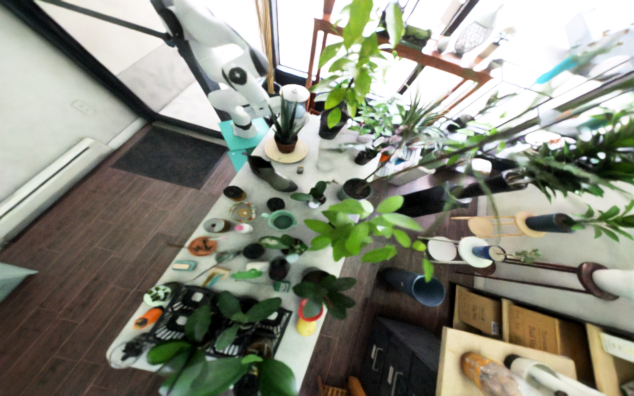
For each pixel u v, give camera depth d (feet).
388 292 4.981
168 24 2.116
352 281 2.007
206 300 2.191
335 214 1.999
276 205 2.681
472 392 2.403
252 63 1.974
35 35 3.236
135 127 5.492
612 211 3.380
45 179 4.080
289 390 1.584
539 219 4.043
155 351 1.580
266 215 2.441
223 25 1.935
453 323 4.710
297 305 2.493
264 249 2.528
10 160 3.624
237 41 1.977
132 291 4.148
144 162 5.257
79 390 3.471
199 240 2.589
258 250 2.417
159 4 2.225
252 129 3.903
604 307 3.255
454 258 5.646
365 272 5.083
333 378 4.116
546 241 4.390
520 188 3.100
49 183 4.149
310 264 2.715
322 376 4.100
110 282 4.144
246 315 2.005
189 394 1.524
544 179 2.473
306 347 2.336
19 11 2.902
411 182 6.472
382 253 1.706
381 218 1.722
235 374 1.770
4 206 3.736
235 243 2.664
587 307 3.420
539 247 4.458
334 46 1.943
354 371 4.222
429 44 3.336
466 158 0.996
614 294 2.821
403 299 4.972
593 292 2.909
